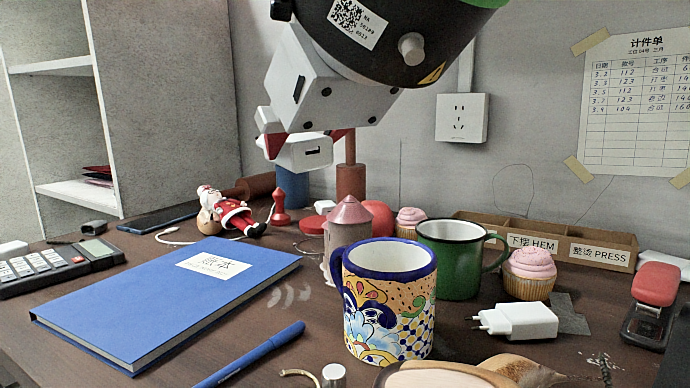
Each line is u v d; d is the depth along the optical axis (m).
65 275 0.537
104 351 0.364
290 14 0.185
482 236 0.455
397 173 0.827
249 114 1.034
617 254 0.531
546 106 0.645
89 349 0.388
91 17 0.735
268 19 0.927
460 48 0.190
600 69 0.593
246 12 0.961
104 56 0.762
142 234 0.712
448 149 0.754
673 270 0.421
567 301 0.432
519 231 0.592
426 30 0.167
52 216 1.137
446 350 0.379
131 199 0.843
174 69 0.887
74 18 1.120
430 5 0.157
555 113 0.640
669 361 0.313
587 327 0.404
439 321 0.428
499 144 0.699
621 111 0.590
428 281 0.346
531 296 0.461
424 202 0.807
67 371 0.360
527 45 0.640
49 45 1.079
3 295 0.490
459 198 0.764
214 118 0.995
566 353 0.372
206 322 0.424
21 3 1.017
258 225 0.696
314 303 0.469
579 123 0.624
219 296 0.458
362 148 0.862
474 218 0.682
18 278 0.510
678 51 0.539
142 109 0.838
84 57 0.779
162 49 0.858
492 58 0.674
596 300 0.464
